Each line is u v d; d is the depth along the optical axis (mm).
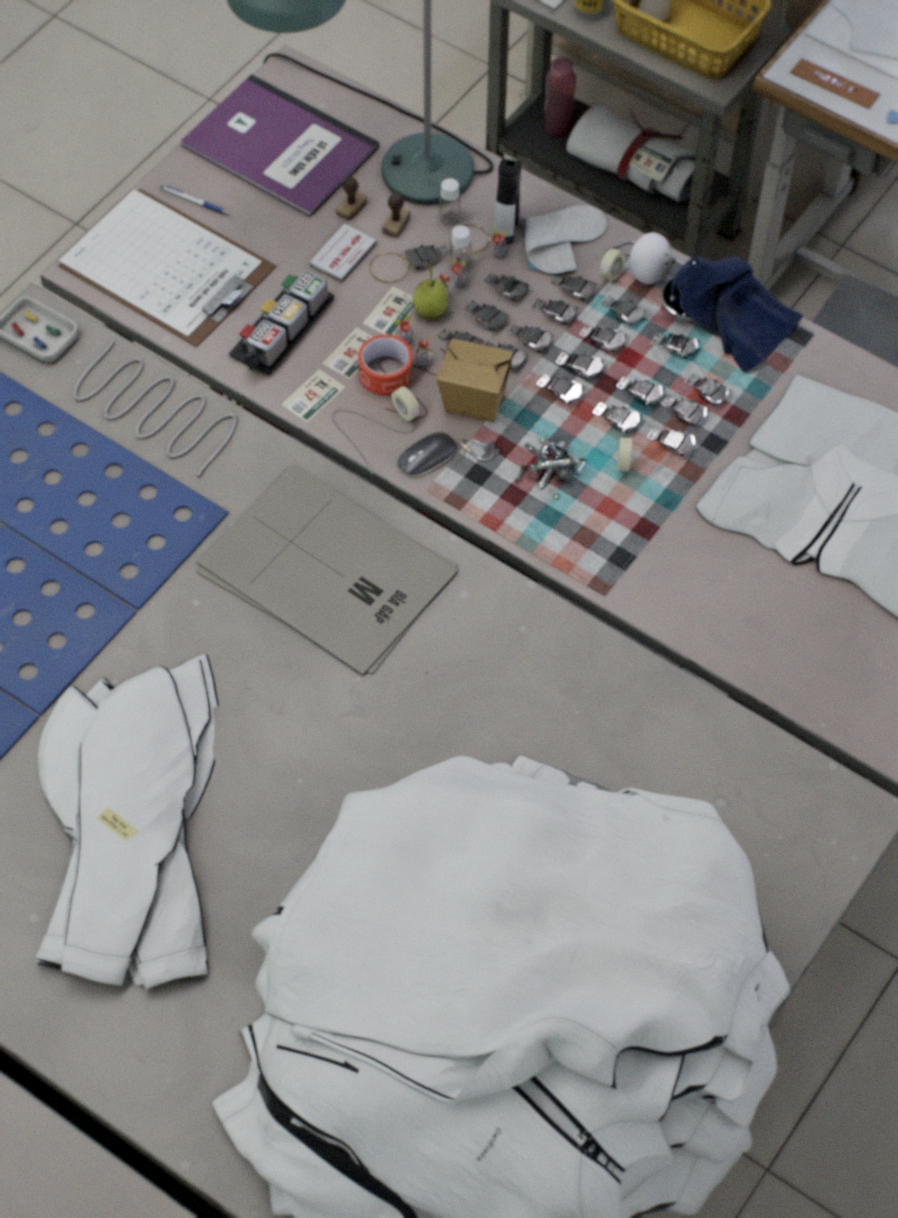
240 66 5409
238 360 3811
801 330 3852
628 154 4926
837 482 3653
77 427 3726
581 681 3477
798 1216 3918
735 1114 2999
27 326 3844
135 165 5234
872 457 3702
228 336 3838
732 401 3769
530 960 2962
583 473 3688
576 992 2951
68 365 3803
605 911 3028
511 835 3099
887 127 4289
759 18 4489
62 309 3868
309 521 3627
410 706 3452
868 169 4363
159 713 3391
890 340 4393
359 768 3394
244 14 3654
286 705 3451
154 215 3980
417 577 3571
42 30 5472
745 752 3412
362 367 3740
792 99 4339
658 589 3569
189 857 3276
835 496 3637
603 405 3760
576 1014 2866
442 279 3843
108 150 5259
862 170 4375
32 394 3762
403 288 3898
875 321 4418
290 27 3642
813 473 3669
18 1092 3118
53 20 5490
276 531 3617
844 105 4319
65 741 3387
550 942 3016
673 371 3803
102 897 3223
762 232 4797
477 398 3682
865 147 4324
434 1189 2931
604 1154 2891
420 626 3529
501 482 3677
